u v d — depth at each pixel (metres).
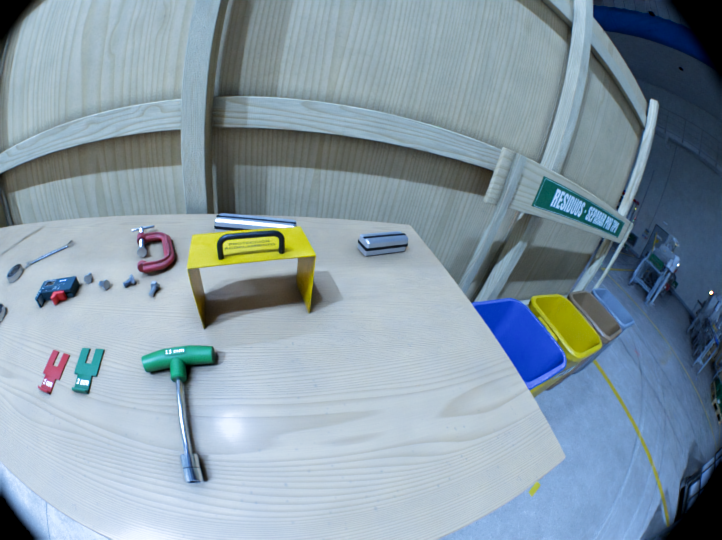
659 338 1.973
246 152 0.680
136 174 0.608
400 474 0.220
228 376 0.285
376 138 0.696
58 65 0.231
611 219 1.014
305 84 0.598
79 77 0.320
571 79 0.574
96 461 0.126
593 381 1.341
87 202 0.584
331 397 0.293
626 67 0.537
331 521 0.167
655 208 5.922
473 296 1.346
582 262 1.498
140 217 0.546
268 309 0.395
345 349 0.360
